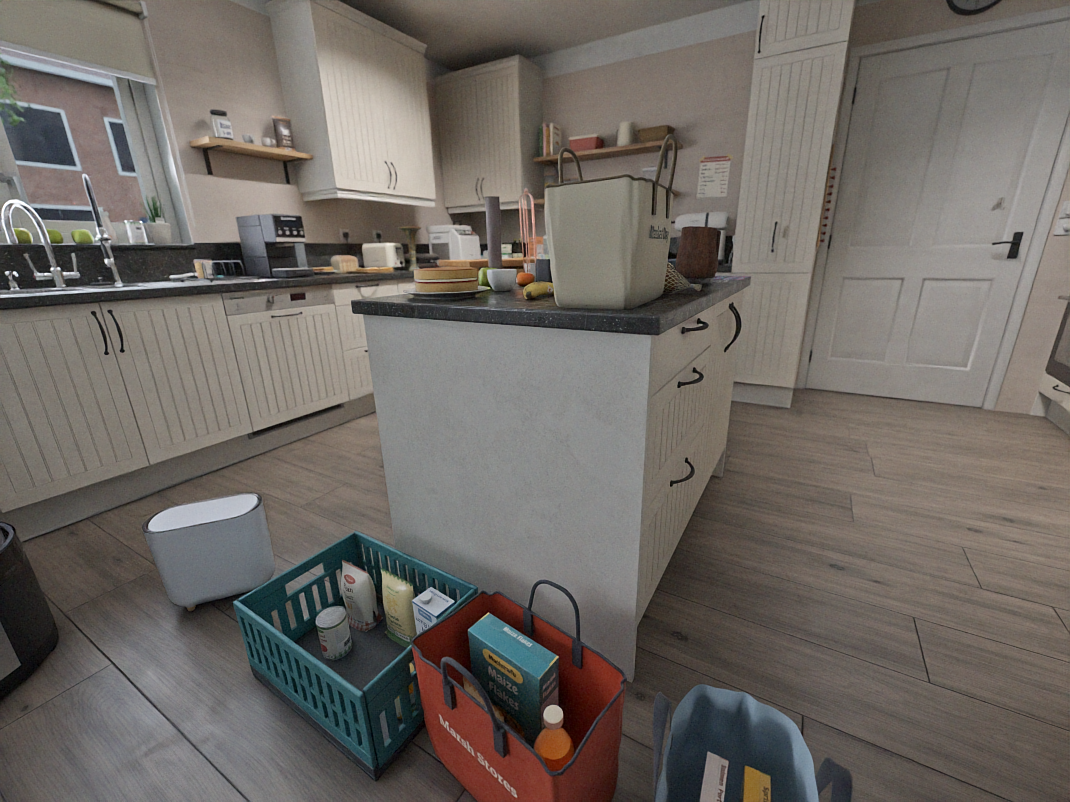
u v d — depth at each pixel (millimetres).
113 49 2161
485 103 3713
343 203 3313
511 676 892
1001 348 2845
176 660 1232
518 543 1205
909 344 3085
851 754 971
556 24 3248
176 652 1257
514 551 1221
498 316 1010
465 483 1243
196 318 2105
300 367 2574
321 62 2659
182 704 1110
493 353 1071
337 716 972
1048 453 2330
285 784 937
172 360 2048
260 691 1139
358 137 2930
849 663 1183
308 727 1050
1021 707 1062
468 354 1110
